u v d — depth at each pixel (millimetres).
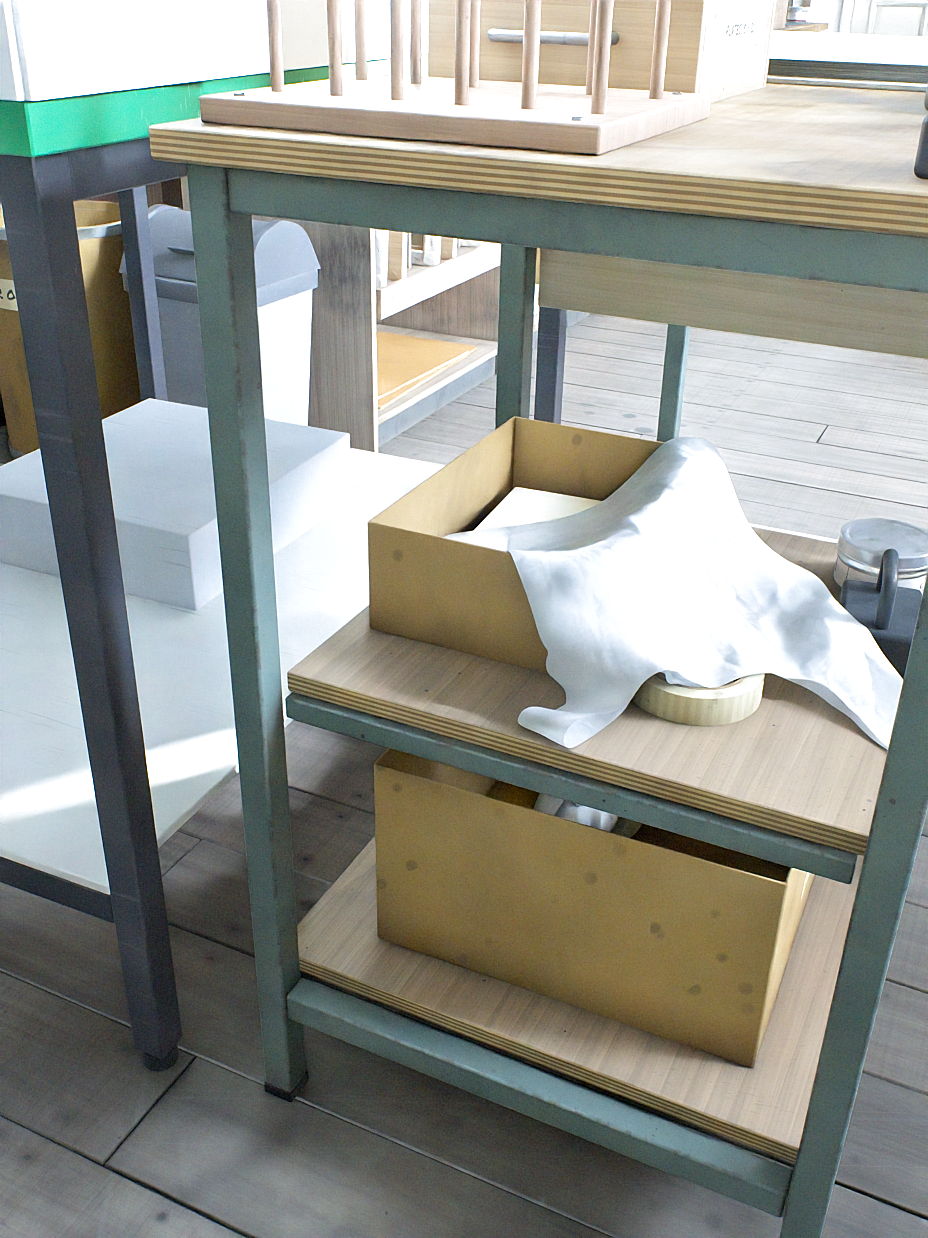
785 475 2651
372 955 1127
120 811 1048
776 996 1088
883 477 2652
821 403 3098
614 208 668
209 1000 1287
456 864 1061
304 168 722
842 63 1103
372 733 948
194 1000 1286
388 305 2559
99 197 2789
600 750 884
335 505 1857
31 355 864
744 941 964
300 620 1551
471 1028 1060
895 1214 1080
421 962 1121
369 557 1005
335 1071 1208
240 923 1390
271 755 986
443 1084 1196
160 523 1544
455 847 1053
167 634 1512
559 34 892
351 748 1702
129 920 1111
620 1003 1050
